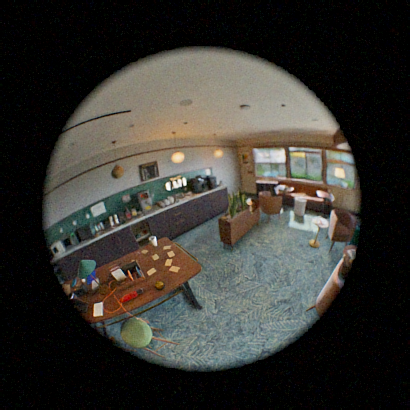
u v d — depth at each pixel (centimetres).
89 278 71.2
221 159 448.8
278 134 322.7
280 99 94.9
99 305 44.4
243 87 86.3
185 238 305.5
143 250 126.1
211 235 299.2
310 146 241.5
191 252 248.7
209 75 65.3
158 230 269.6
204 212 354.4
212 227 336.3
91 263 57.5
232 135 391.2
